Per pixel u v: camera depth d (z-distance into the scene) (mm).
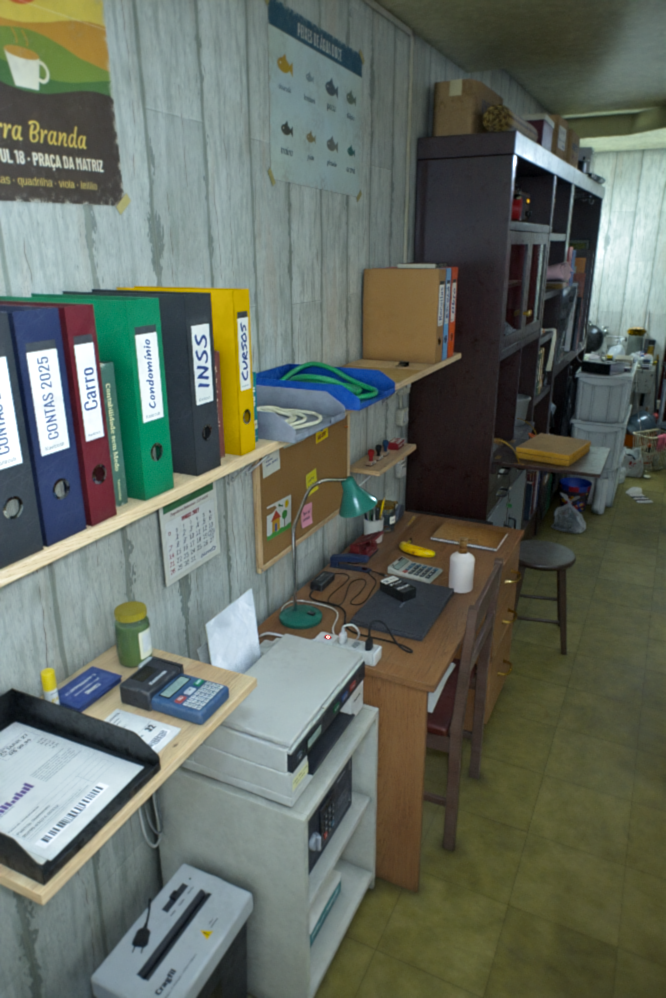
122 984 1480
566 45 2818
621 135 5186
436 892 2125
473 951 1950
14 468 912
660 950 1954
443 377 3058
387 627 1955
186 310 1186
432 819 2393
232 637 1782
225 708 1362
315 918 1911
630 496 5440
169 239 1559
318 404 1727
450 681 2353
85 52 1282
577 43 2792
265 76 1804
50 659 1415
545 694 3052
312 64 2002
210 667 1494
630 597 3886
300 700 1682
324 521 2484
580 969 1903
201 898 1678
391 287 2468
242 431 1397
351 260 2420
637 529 4810
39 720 1314
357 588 2376
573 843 2297
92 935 1665
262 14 1756
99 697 1392
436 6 2344
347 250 2380
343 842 1873
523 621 3643
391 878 2152
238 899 1667
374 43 2343
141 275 1495
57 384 957
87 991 1679
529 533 4519
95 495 1052
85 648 1502
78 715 1256
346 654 1869
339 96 2173
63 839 1058
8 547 922
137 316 1080
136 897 1804
